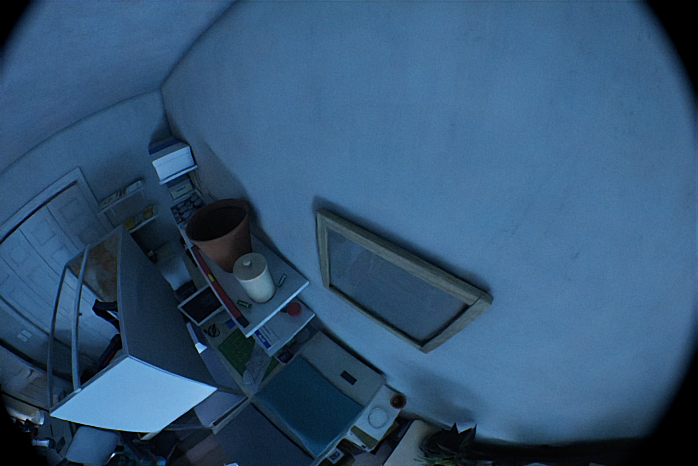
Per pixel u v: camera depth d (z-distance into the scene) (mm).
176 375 581
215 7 208
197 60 405
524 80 94
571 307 131
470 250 211
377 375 663
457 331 260
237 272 468
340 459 891
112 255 912
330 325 736
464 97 138
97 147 766
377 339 521
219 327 1285
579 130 79
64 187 618
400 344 449
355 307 444
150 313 742
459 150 168
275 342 653
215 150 618
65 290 699
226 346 1173
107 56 176
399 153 214
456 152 171
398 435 935
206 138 634
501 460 342
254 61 274
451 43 116
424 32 123
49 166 450
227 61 320
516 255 170
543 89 87
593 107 61
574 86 65
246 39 253
